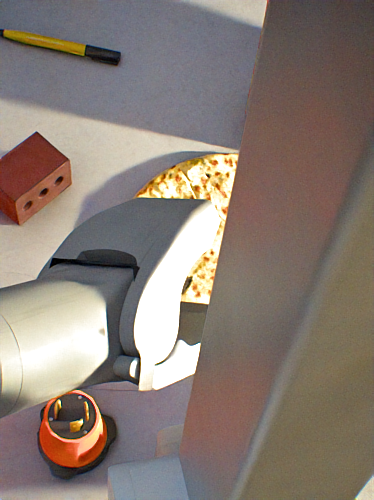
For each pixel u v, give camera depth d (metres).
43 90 1.227
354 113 0.232
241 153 0.344
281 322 0.330
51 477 1.029
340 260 0.272
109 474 0.635
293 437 0.408
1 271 1.122
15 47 1.251
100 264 0.638
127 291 0.609
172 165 1.192
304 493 0.499
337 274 0.279
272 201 0.315
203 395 0.508
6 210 1.140
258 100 0.311
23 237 1.142
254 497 0.483
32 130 1.202
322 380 0.354
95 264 0.637
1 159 1.123
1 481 1.024
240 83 1.247
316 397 0.369
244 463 0.438
